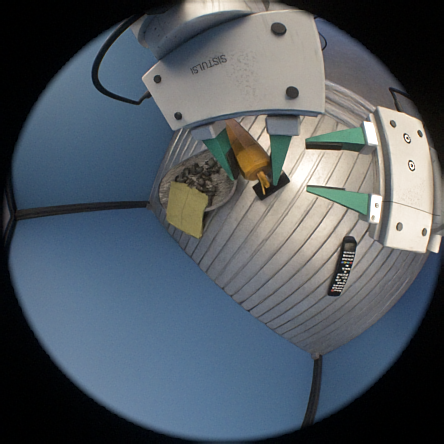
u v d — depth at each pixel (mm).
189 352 216
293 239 337
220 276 478
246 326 366
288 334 351
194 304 364
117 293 246
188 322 298
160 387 96
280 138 67
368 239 215
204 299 401
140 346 168
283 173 288
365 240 221
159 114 403
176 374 145
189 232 482
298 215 324
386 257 173
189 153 492
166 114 69
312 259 311
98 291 208
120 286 268
